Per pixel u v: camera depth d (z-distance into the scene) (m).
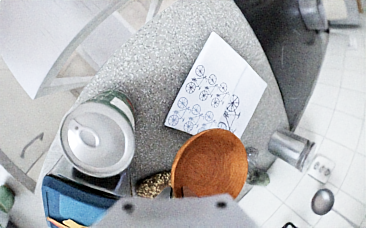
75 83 0.293
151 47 0.190
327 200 0.185
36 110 0.361
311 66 0.393
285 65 0.311
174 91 0.224
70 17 0.126
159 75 0.207
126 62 0.183
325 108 0.373
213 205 0.060
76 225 0.090
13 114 0.226
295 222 0.236
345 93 0.305
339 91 0.336
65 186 0.091
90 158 0.101
